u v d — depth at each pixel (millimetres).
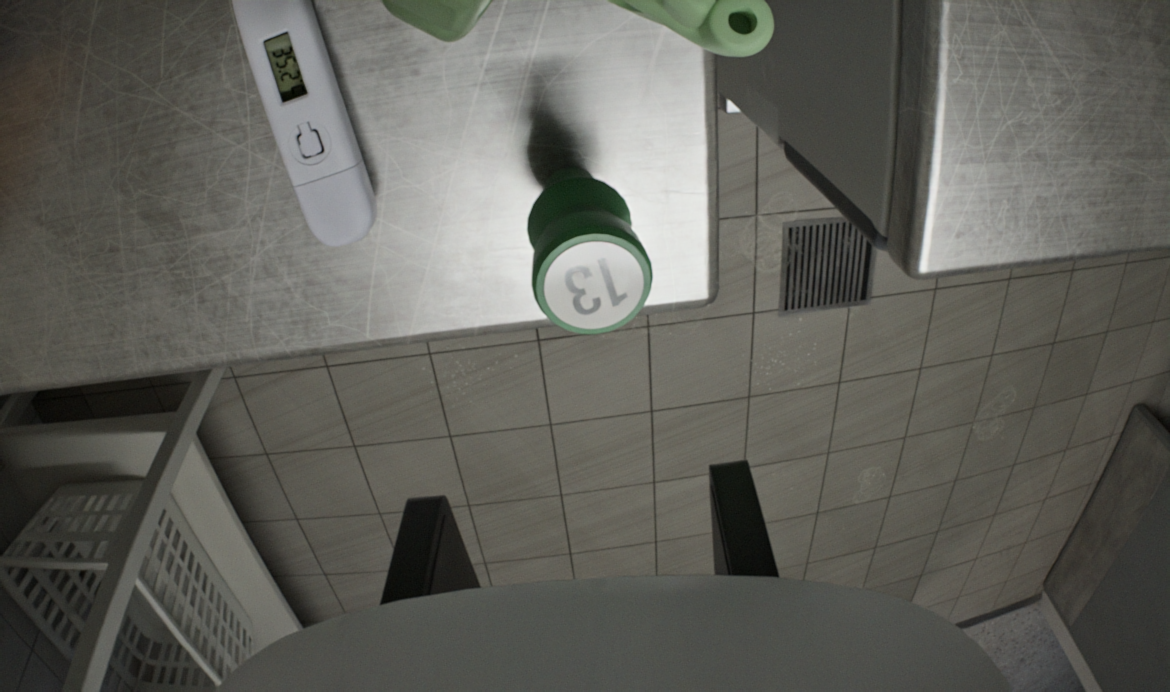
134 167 165
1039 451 1729
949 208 199
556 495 1576
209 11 148
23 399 1199
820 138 265
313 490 1502
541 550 1664
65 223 170
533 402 1434
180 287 185
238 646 1278
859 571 1875
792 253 1319
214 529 1245
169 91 157
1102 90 181
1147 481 1624
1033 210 202
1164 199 205
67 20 141
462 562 79
